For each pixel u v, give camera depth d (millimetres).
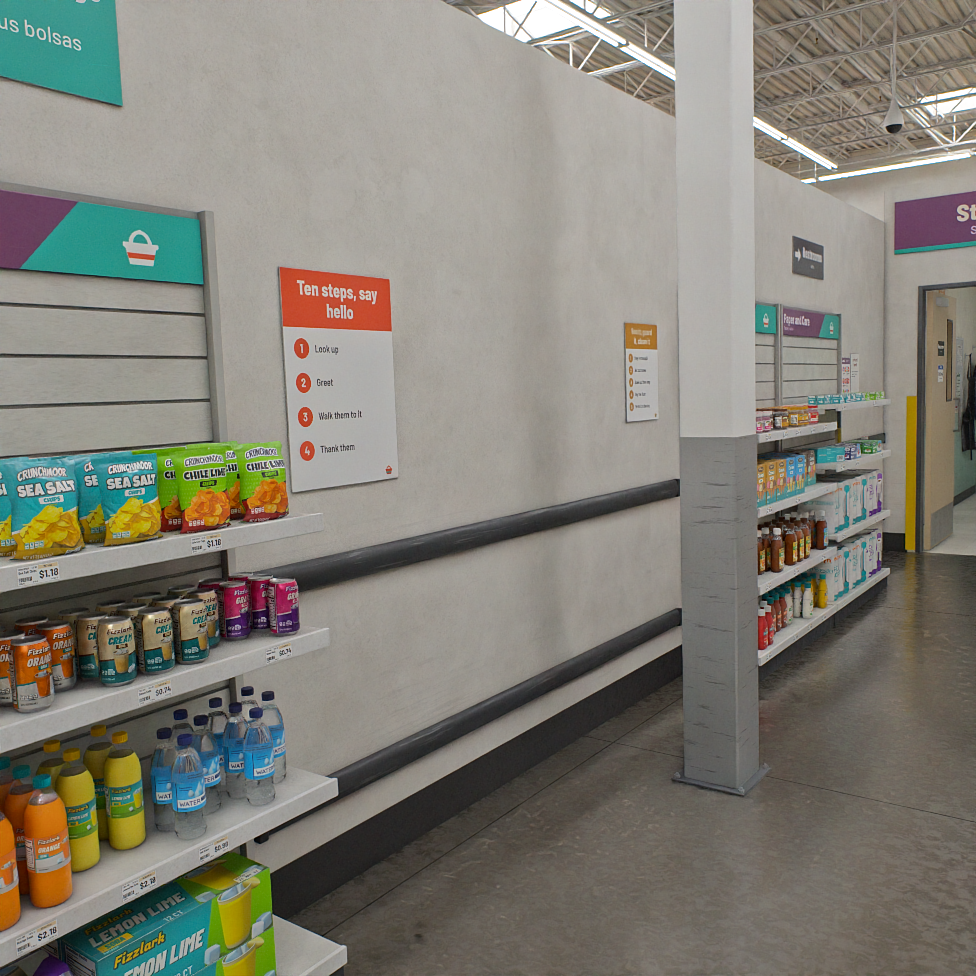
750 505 3198
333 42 2541
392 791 2834
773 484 4448
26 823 1599
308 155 2482
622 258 3894
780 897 2525
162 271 2081
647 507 4153
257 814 1951
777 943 2318
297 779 2123
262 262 2369
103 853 1805
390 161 2738
